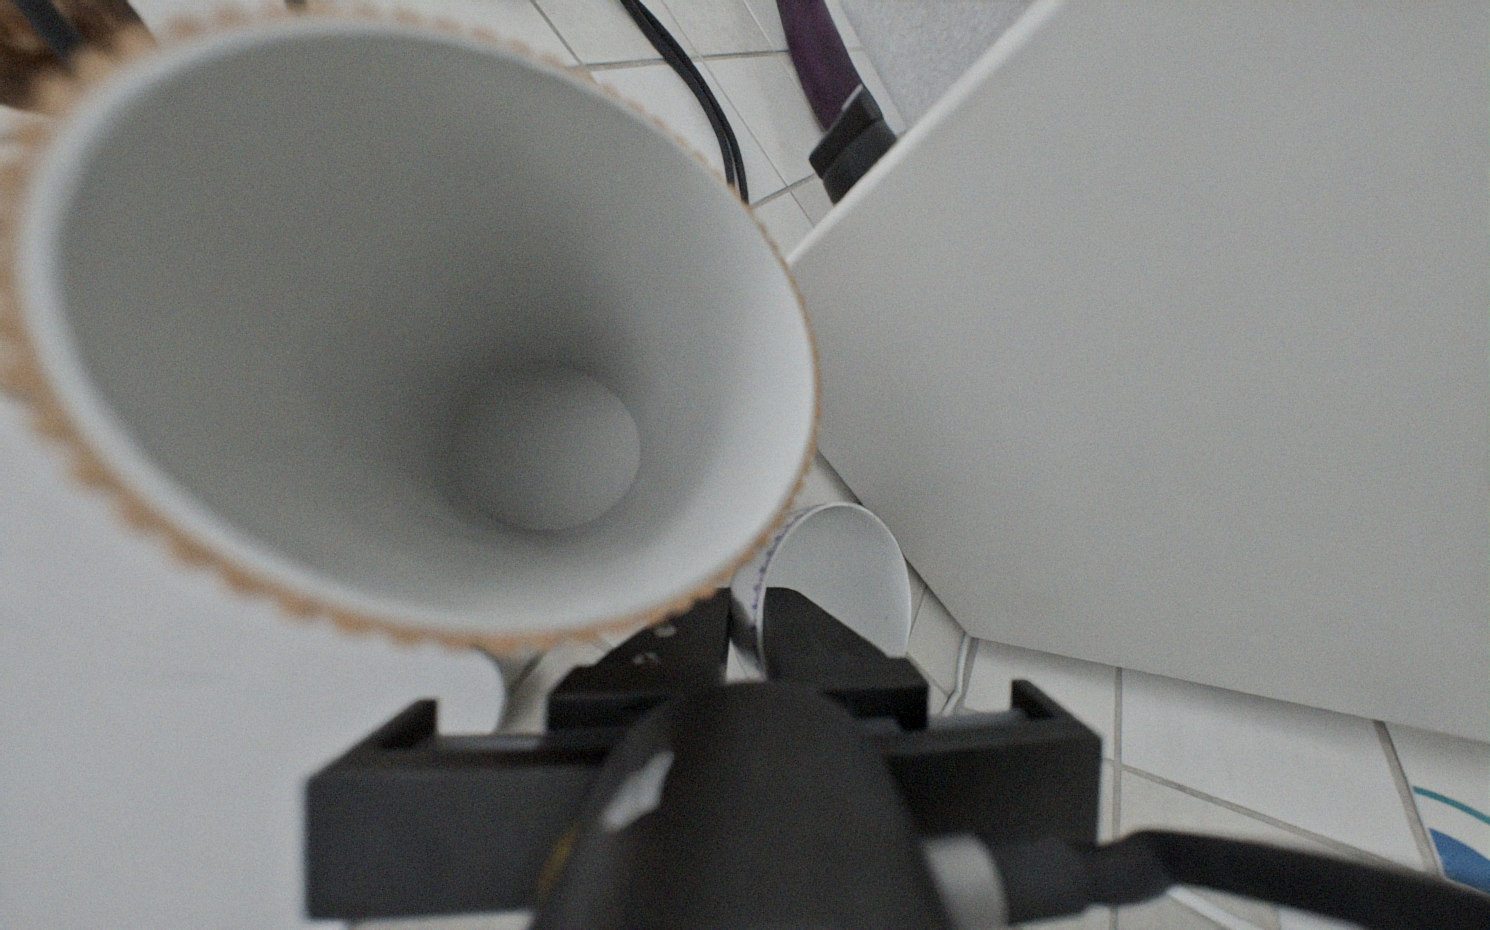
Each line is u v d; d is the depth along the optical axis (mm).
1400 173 58
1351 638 119
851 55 370
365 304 70
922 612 275
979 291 109
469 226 78
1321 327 76
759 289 92
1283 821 155
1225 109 64
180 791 72
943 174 93
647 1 213
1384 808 141
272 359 52
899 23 371
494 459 129
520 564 75
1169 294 86
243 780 77
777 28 294
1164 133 70
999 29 340
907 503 201
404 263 74
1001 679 277
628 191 83
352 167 55
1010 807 67
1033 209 89
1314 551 107
